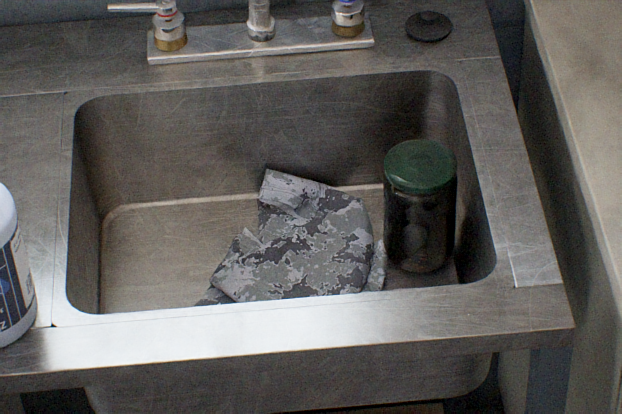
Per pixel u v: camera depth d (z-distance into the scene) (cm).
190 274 184.3
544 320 153.2
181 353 152.0
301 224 188.0
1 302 149.2
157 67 185.2
